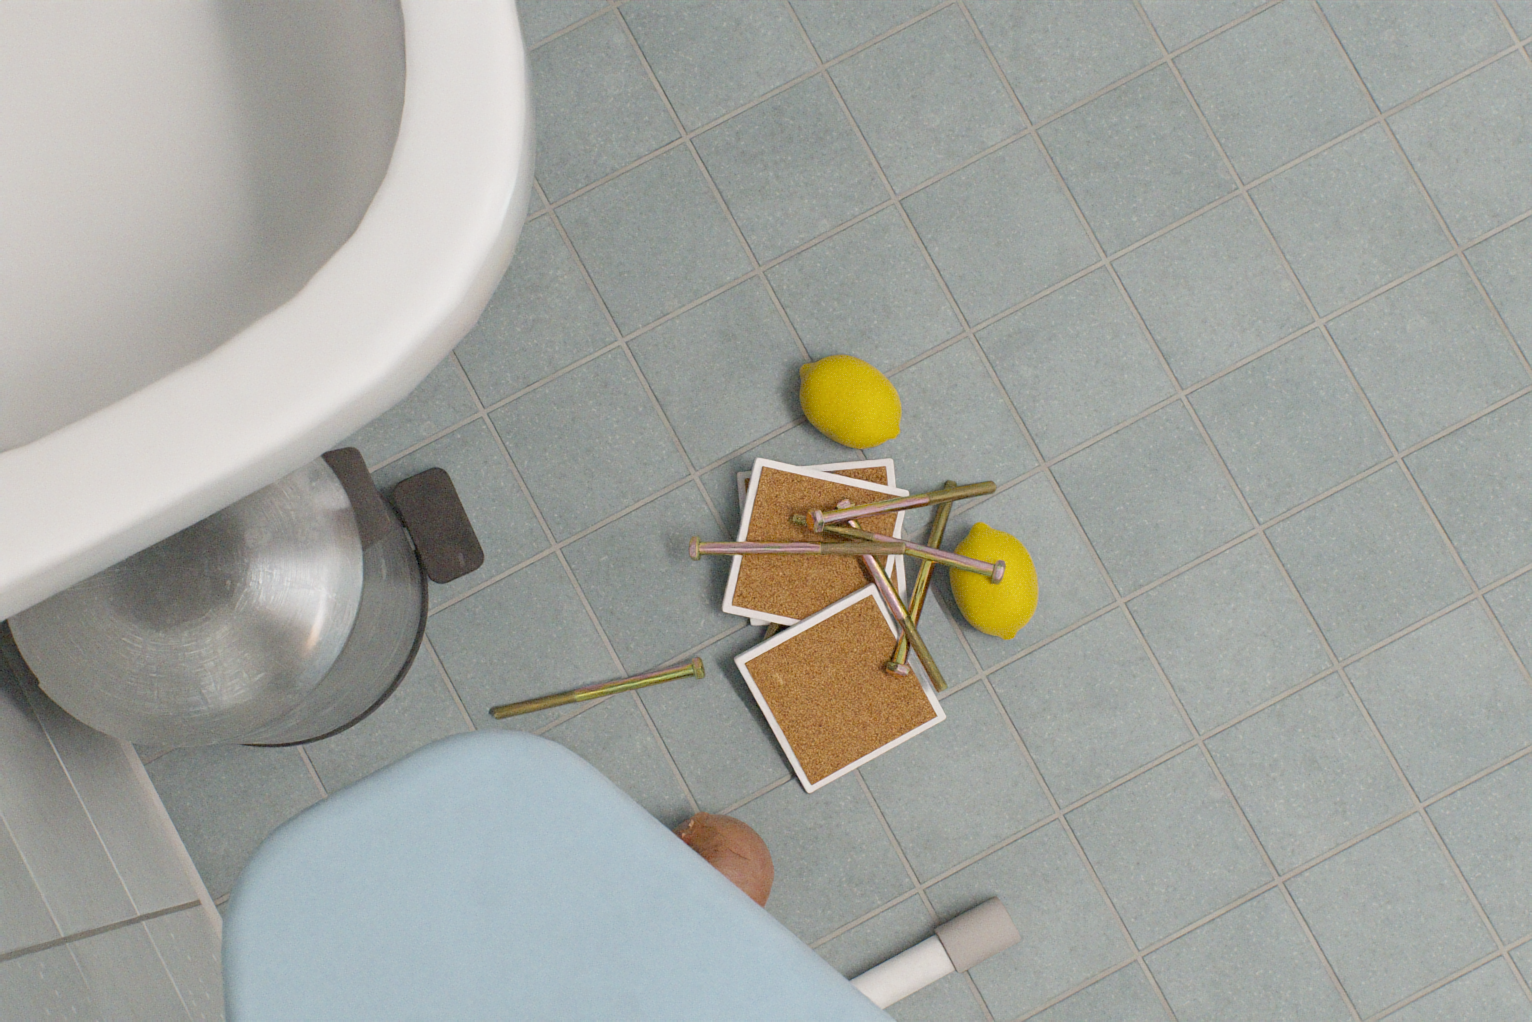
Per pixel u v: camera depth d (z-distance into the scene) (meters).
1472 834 1.534
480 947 0.656
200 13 0.864
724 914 0.658
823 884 1.529
